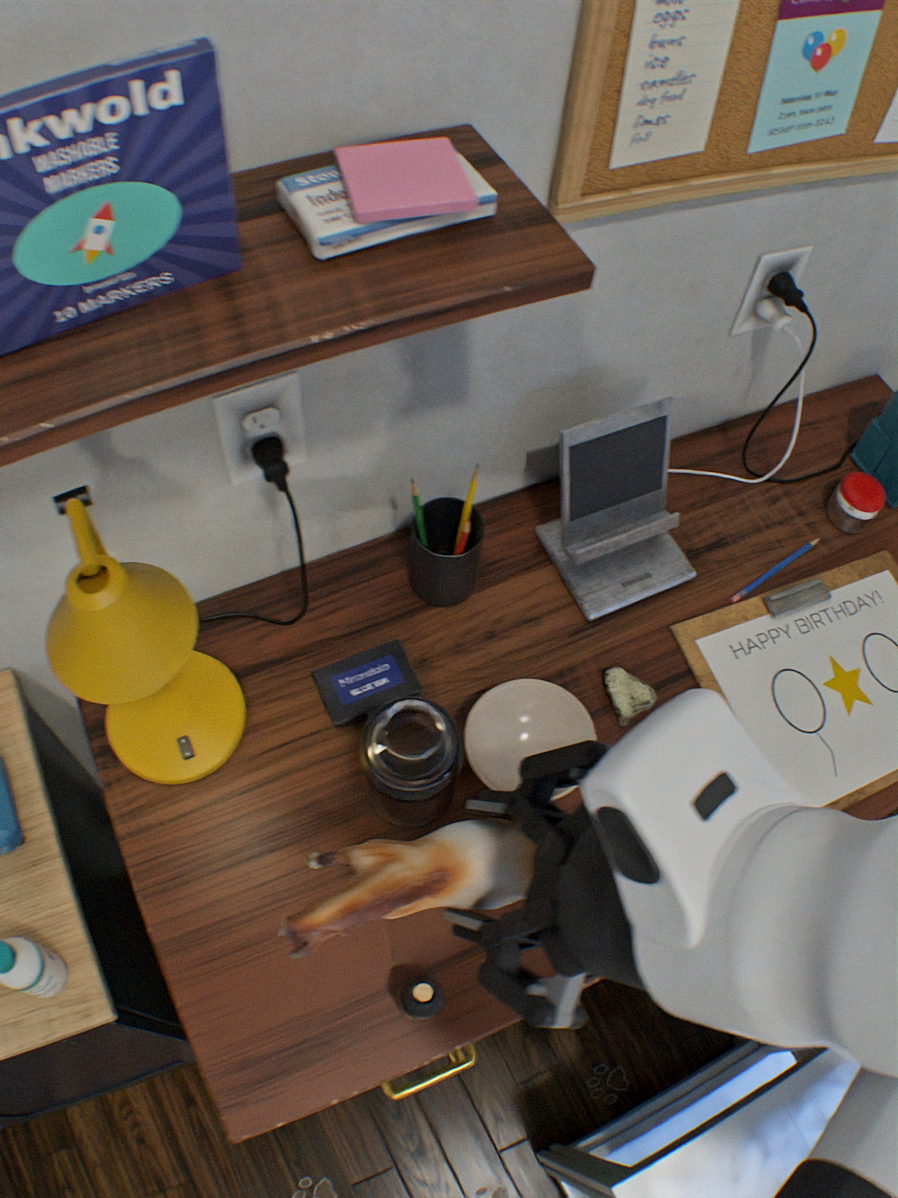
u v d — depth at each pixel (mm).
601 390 1013
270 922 825
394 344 803
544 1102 1409
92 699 618
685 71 648
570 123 650
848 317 1115
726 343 1043
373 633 990
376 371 823
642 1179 863
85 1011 752
